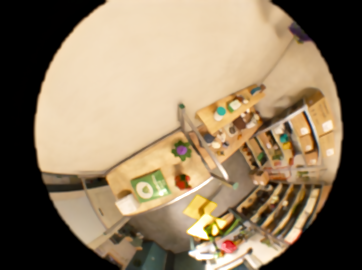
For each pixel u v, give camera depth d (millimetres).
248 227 782
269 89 1036
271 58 499
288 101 793
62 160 144
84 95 138
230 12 100
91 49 63
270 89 1018
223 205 1664
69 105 104
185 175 583
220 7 83
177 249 1045
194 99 587
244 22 140
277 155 1213
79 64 64
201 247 701
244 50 325
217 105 818
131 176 663
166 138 794
